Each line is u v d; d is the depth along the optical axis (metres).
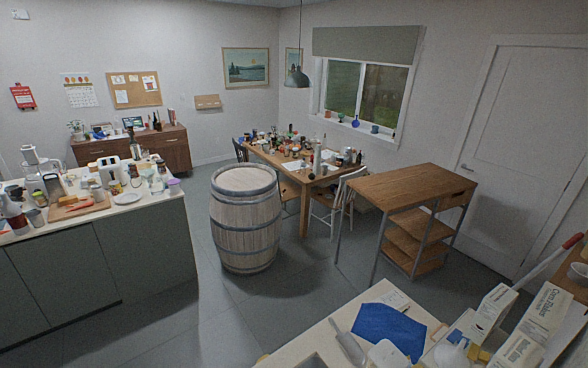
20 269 1.734
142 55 3.713
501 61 2.291
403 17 2.875
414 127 3.080
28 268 1.758
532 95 2.187
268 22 4.522
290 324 2.186
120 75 3.651
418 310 1.281
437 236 2.484
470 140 2.637
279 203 2.490
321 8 3.776
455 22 2.496
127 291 2.232
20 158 3.416
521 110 2.268
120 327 2.124
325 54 3.862
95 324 2.140
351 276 2.650
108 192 2.153
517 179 2.403
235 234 2.304
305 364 1.096
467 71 2.514
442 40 2.622
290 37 4.479
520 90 2.241
